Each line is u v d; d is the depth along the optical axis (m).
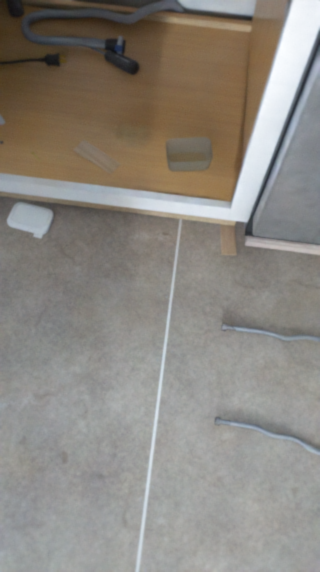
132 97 1.254
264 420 1.106
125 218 1.322
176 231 1.310
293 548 0.998
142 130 1.207
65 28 1.355
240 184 1.031
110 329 1.185
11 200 1.334
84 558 0.978
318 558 0.992
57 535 0.993
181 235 1.305
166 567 0.976
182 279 1.250
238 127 1.223
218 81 1.288
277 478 1.054
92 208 1.332
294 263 1.281
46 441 1.070
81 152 1.166
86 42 1.297
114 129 1.206
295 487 1.048
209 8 1.391
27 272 1.243
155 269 1.259
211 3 1.377
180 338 1.182
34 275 1.240
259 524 1.015
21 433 1.075
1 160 1.154
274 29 0.929
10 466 1.046
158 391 1.126
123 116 1.225
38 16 1.349
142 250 1.282
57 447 1.066
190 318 1.205
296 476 1.057
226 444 1.080
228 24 1.362
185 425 1.095
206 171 1.161
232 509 1.025
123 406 1.108
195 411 1.109
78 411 1.100
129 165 1.161
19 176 1.133
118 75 1.285
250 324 1.203
